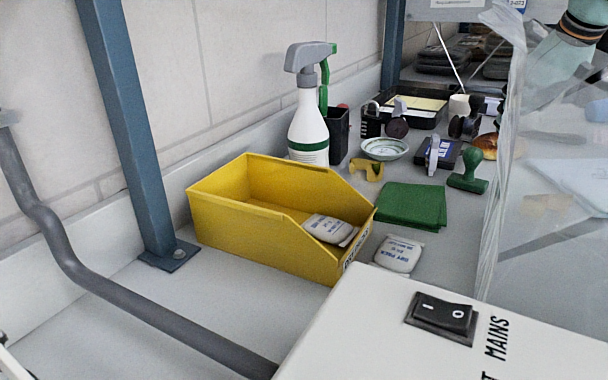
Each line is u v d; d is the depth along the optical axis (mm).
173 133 527
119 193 461
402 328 216
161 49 480
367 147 770
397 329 216
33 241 377
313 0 777
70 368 351
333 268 419
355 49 1022
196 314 405
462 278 443
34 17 350
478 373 190
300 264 441
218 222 478
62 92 386
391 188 615
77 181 420
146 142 424
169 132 520
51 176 395
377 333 213
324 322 221
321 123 603
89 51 375
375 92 1177
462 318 211
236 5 582
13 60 343
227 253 496
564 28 530
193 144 565
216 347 288
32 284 380
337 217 547
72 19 380
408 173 689
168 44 487
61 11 369
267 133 695
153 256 486
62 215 414
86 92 408
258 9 630
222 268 470
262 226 443
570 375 188
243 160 574
